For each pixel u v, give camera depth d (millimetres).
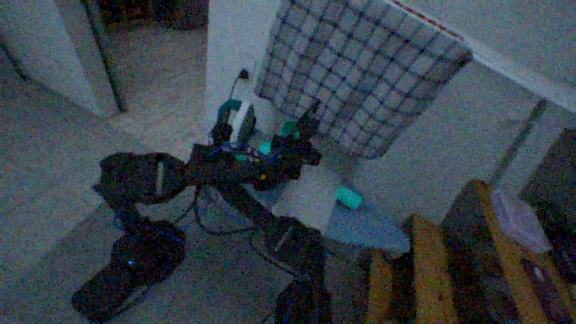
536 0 552
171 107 2188
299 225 501
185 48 2951
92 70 1541
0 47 1712
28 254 1169
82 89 1649
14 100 1679
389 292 1161
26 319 514
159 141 1890
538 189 848
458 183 961
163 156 422
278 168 463
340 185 1063
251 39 899
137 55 2516
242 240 800
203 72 2746
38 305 534
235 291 692
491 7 589
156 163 407
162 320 592
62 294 559
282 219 490
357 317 768
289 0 422
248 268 747
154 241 632
